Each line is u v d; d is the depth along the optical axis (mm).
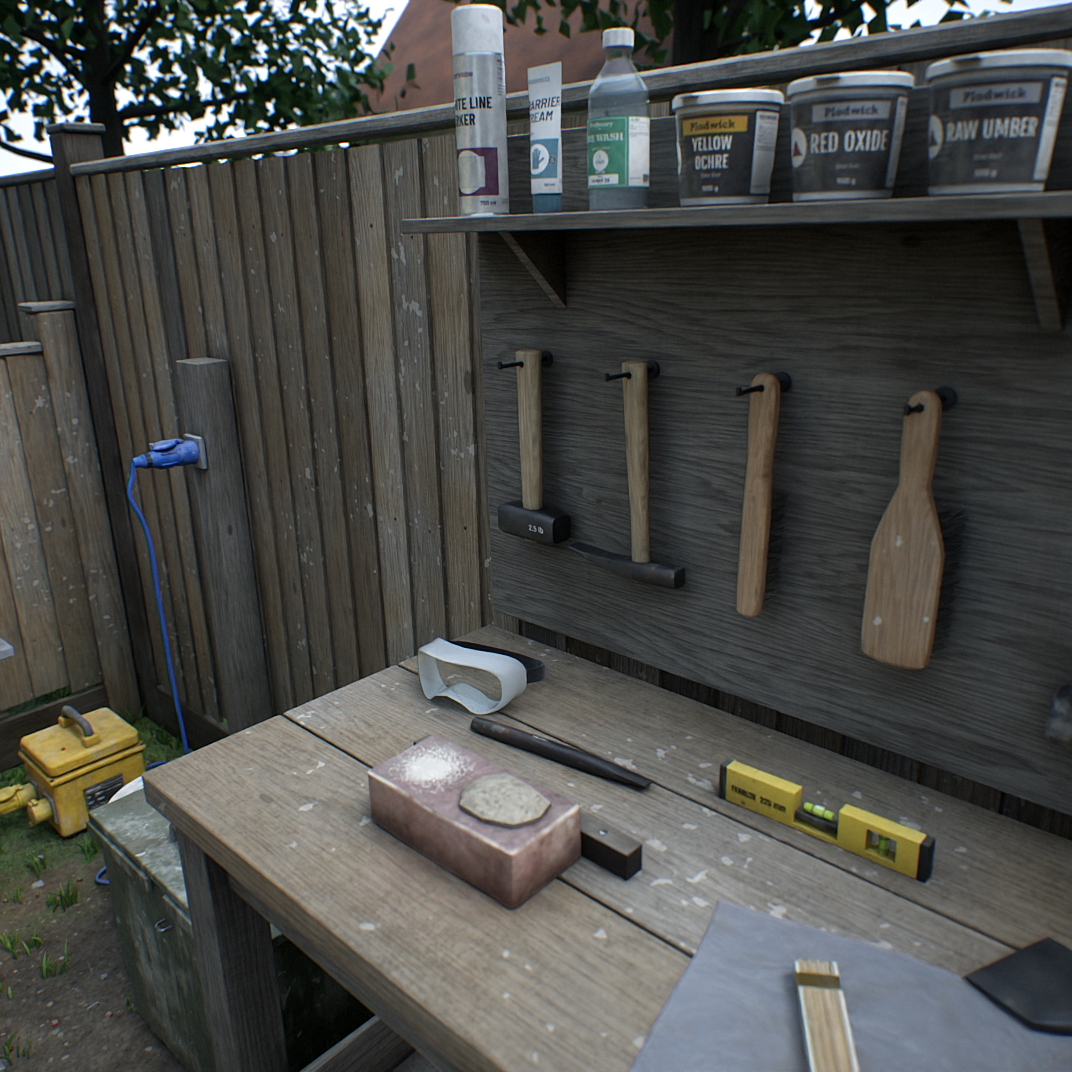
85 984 1947
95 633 2858
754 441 1046
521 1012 762
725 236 1064
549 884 908
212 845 1012
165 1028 1716
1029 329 871
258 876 946
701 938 834
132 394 2511
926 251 918
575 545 1292
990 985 763
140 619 2845
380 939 844
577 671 1339
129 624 2925
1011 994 752
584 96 1276
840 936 830
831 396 1022
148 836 1625
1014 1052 711
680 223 945
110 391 2623
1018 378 888
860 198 853
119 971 1979
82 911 2159
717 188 935
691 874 916
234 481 2167
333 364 1848
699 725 1186
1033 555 917
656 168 1105
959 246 896
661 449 1199
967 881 895
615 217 997
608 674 1328
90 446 2732
